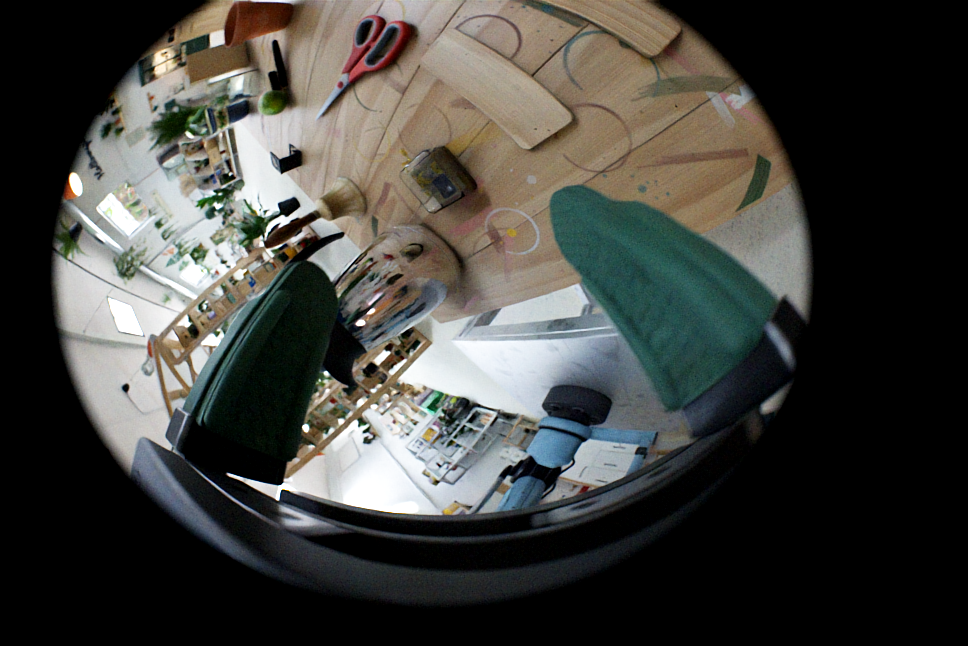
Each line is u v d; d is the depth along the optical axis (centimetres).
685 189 8.7
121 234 240.4
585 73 8.0
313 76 19.4
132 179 194.4
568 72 8.6
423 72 14.1
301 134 30.4
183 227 519.8
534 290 25.5
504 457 280.7
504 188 19.3
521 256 23.5
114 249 207.3
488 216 22.6
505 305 30.6
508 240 23.1
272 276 239.0
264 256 1144.5
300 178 41.3
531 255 22.6
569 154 13.5
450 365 320.6
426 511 225.3
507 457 252.5
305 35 13.3
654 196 10.9
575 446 27.9
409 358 272.7
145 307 332.8
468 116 15.8
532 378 44.7
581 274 6.3
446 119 17.1
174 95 143.6
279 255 257.5
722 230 37.5
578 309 114.7
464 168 20.1
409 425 577.2
